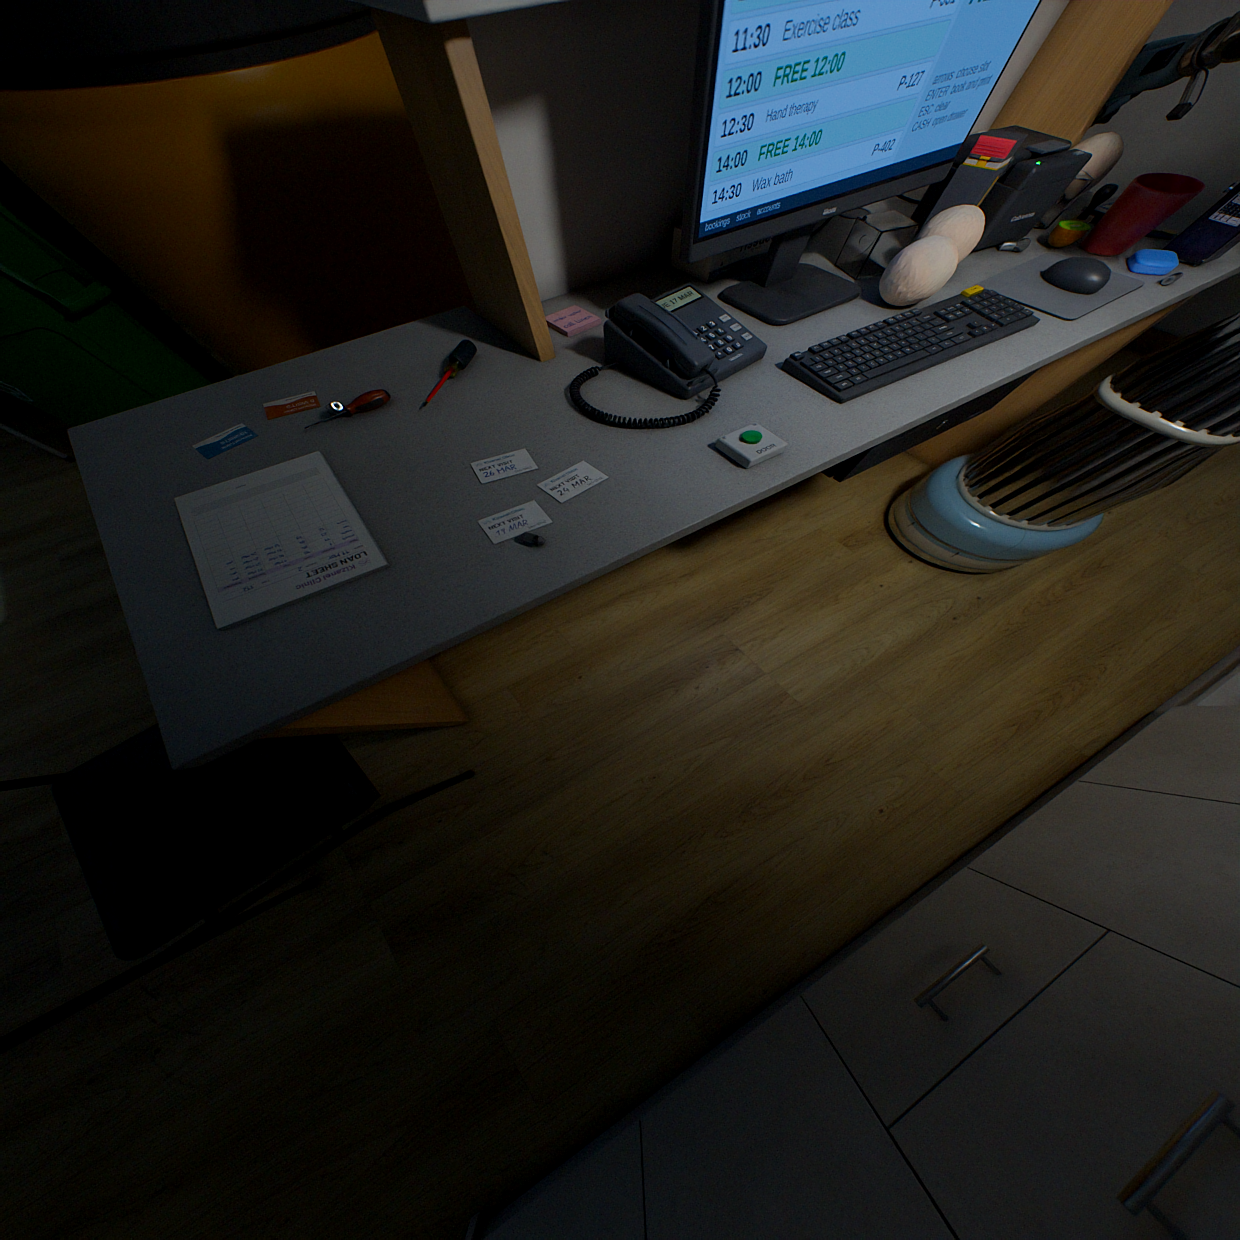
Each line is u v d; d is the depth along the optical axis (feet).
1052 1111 1.478
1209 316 4.918
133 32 1.853
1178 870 2.024
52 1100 2.572
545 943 2.842
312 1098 2.534
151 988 2.807
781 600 3.993
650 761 3.361
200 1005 2.757
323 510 1.653
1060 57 2.451
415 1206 2.320
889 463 4.757
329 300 3.042
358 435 1.883
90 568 4.479
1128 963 1.774
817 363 1.907
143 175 2.278
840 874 2.962
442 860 3.092
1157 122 4.377
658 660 3.757
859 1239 1.430
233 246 2.627
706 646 3.803
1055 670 3.583
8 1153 2.473
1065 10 2.345
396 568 1.536
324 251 2.774
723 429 1.814
